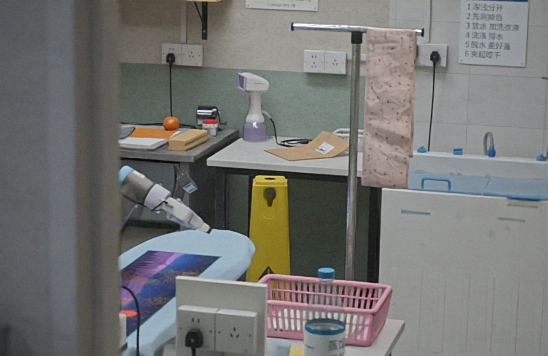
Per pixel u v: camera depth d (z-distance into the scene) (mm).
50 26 1474
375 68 3890
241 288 3084
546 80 5629
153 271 3885
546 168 5539
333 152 5572
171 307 3575
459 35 5680
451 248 5375
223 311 3084
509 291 5351
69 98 1485
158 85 6047
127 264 3949
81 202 1523
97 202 1552
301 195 5984
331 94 5865
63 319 1538
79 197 1516
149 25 6004
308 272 6044
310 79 5874
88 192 1540
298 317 3707
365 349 3541
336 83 5850
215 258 4023
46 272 1536
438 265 5401
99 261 1565
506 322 5378
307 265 6039
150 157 5476
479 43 5662
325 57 5804
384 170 3939
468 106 5727
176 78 6021
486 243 5337
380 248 5446
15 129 1512
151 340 3322
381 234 5433
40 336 1553
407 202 5382
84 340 1560
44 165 1512
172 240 4209
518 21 5607
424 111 5777
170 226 6162
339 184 5932
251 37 5902
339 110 5869
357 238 5959
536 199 5245
